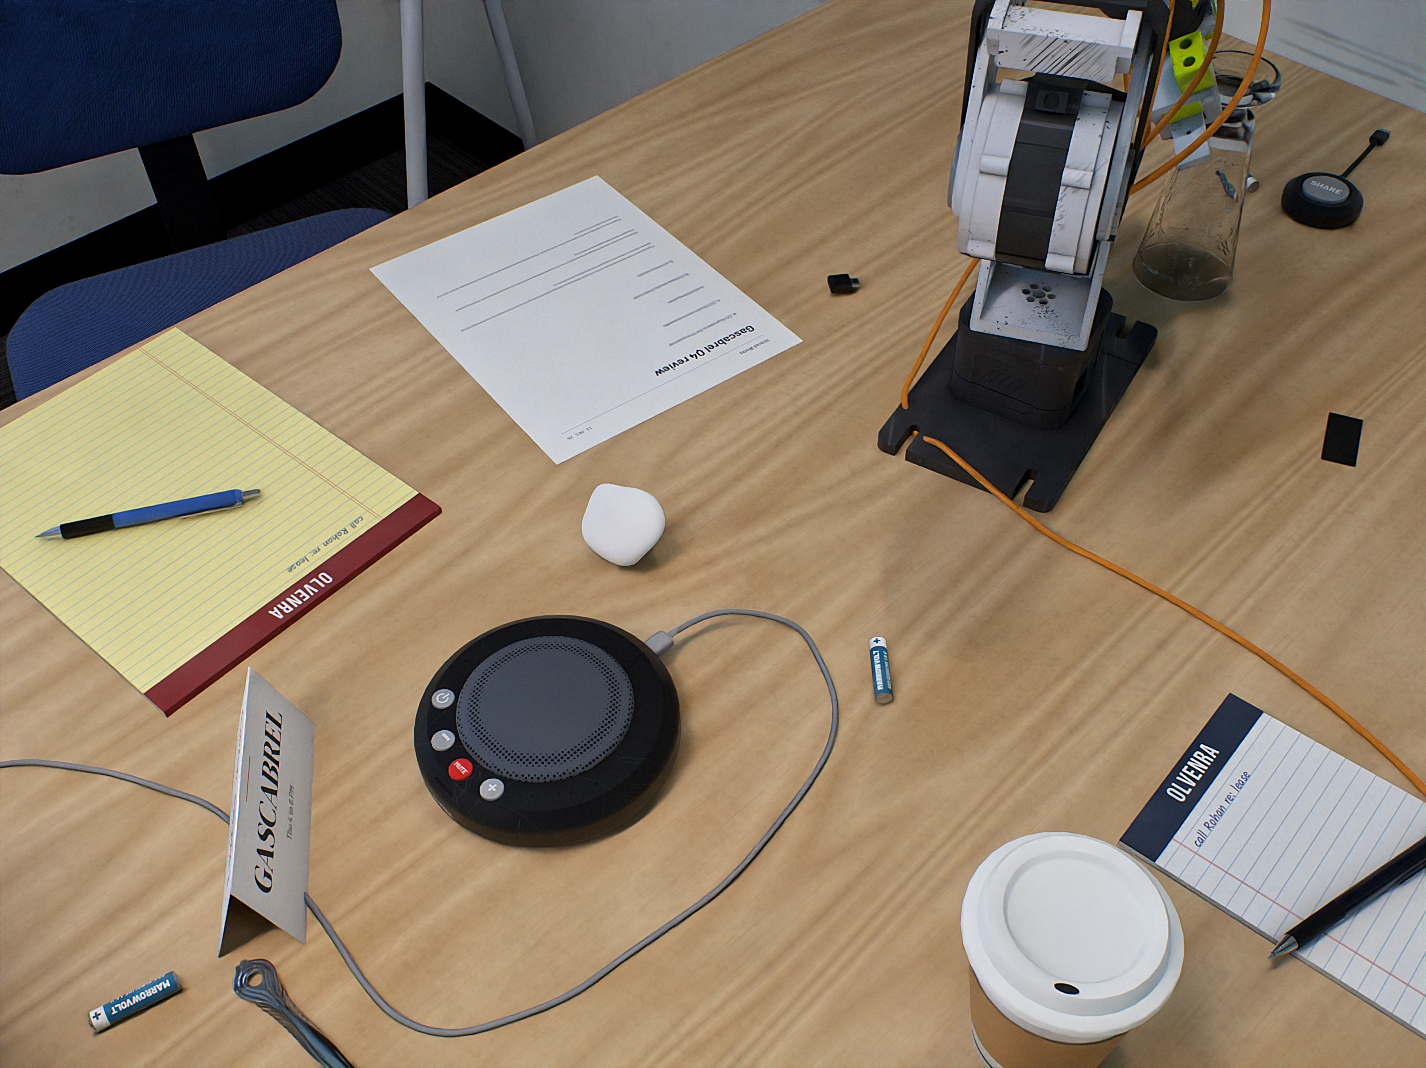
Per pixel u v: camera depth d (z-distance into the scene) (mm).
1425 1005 692
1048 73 626
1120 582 886
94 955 728
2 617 883
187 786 797
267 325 1075
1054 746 804
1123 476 950
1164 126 831
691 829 772
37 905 748
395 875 756
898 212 1161
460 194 1190
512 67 2151
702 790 789
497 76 2379
